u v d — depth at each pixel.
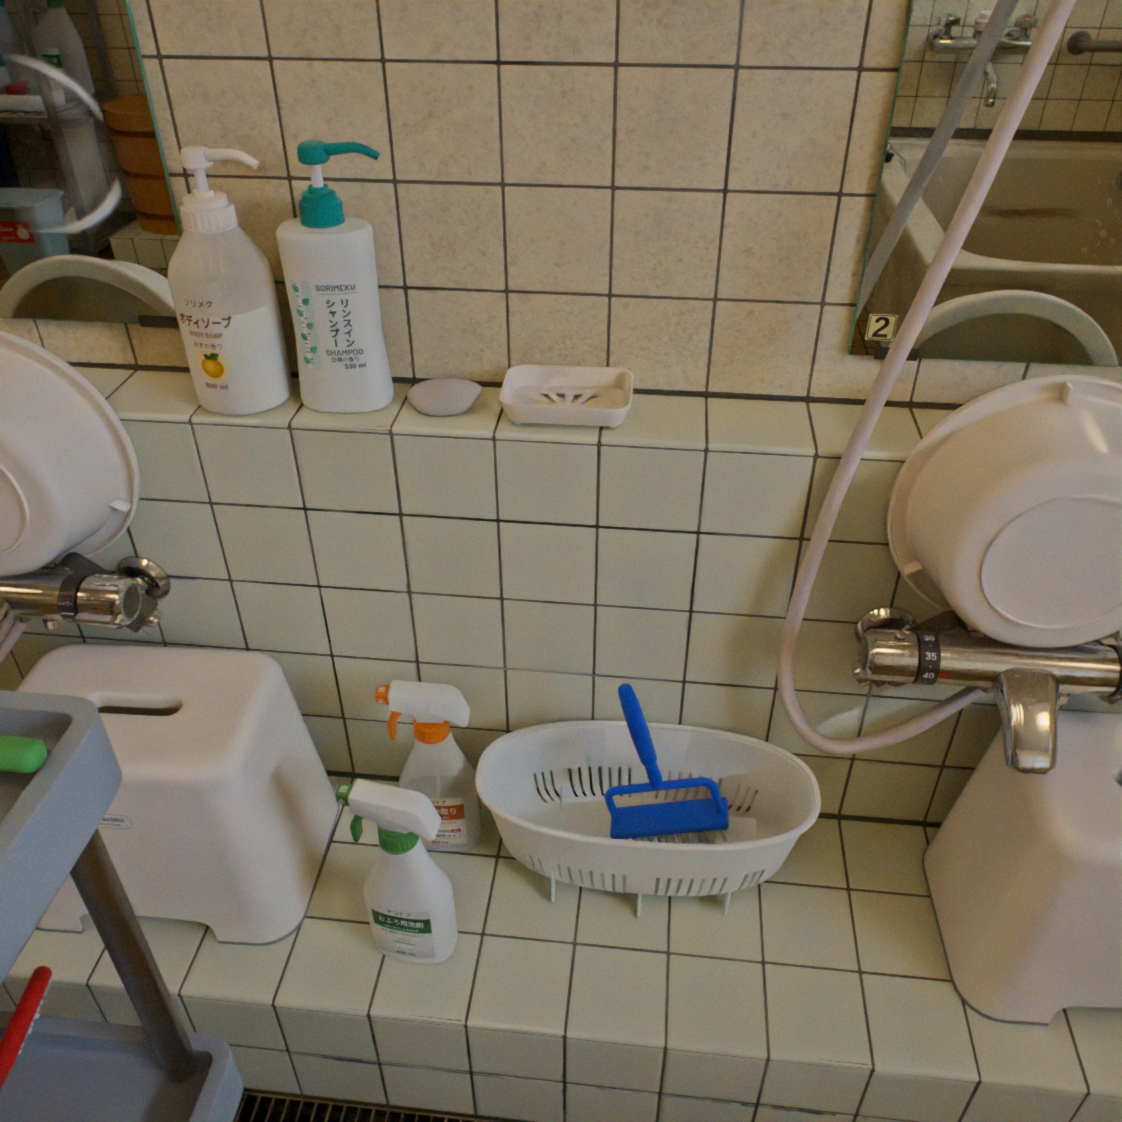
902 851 1.144
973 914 0.987
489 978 1.021
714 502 0.944
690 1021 0.984
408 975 1.024
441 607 1.060
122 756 0.937
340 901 1.094
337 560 1.038
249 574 1.063
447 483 0.965
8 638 1.068
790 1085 0.983
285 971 1.028
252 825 0.974
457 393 0.950
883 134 0.830
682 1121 1.051
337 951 1.046
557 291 0.942
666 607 1.026
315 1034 1.029
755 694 1.083
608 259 0.919
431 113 0.860
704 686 1.085
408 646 1.099
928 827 1.171
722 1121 1.041
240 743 0.954
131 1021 1.056
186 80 0.867
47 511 0.919
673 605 1.023
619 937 1.058
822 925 1.068
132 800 0.942
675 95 0.830
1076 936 0.904
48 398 0.921
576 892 1.102
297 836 1.067
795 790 1.074
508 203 0.898
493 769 1.089
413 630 1.085
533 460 0.939
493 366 0.996
